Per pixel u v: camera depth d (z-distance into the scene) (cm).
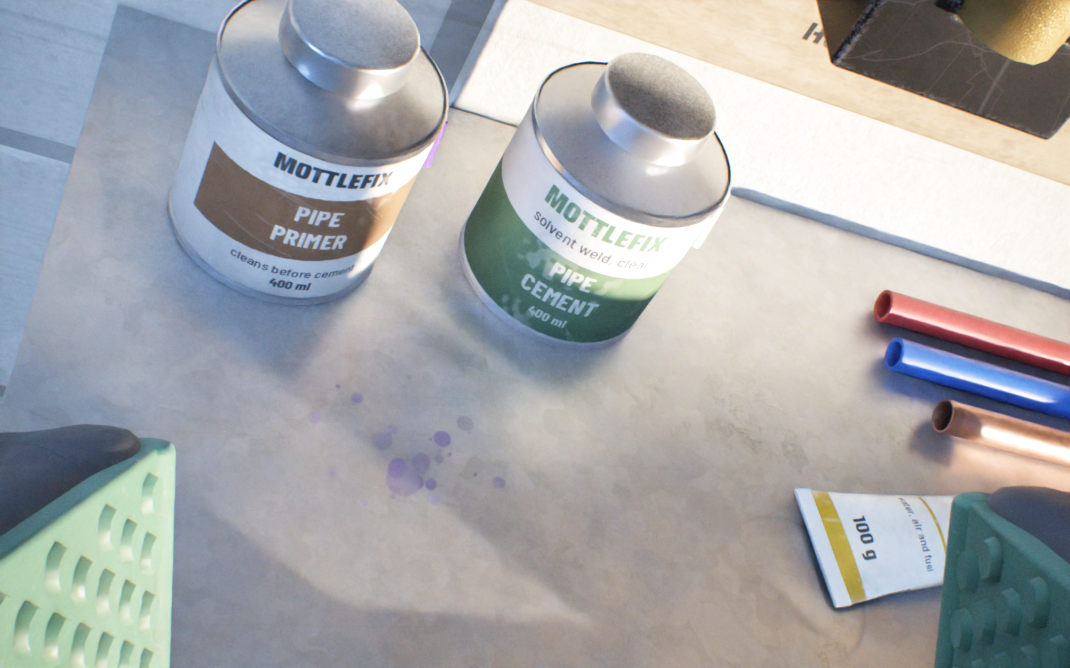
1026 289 75.2
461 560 50.4
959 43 41.1
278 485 49.3
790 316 66.0
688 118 53.7
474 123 65.4
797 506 58.7
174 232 54.2
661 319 62.4
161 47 60.2
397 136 49.9
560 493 54.1
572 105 54.7
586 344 59.0
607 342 59.6
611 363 59.5
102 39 62.4
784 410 62.0
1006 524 9.4
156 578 10.1
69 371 48.7
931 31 40.8
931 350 66.2
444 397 54.7
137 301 51.7
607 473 55.7
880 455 62.7
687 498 56.5
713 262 66.2
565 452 55.5
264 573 47.0
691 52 46.2
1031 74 42.1
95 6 61.1
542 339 58.4
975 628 9.4
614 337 59.9
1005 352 69.7
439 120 51.6
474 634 48.8
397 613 48.1
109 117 56.6
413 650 47.5
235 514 47.9
